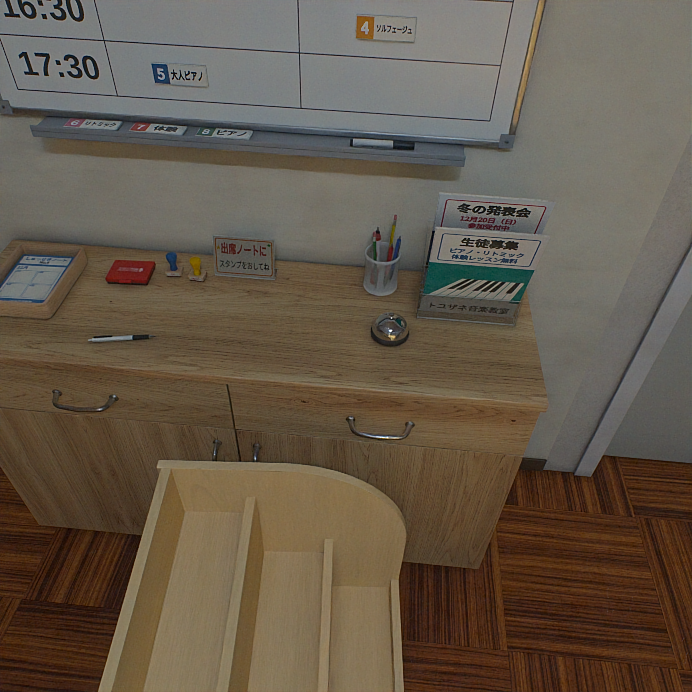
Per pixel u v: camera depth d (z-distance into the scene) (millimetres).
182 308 1359
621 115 1188
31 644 1581
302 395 1243
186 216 1449
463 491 1435
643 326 1556
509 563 1782
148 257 1494
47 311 1304
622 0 1051
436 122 1220
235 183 1374
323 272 1471
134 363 1231
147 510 1641
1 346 1255
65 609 1648
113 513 1670
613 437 1997
